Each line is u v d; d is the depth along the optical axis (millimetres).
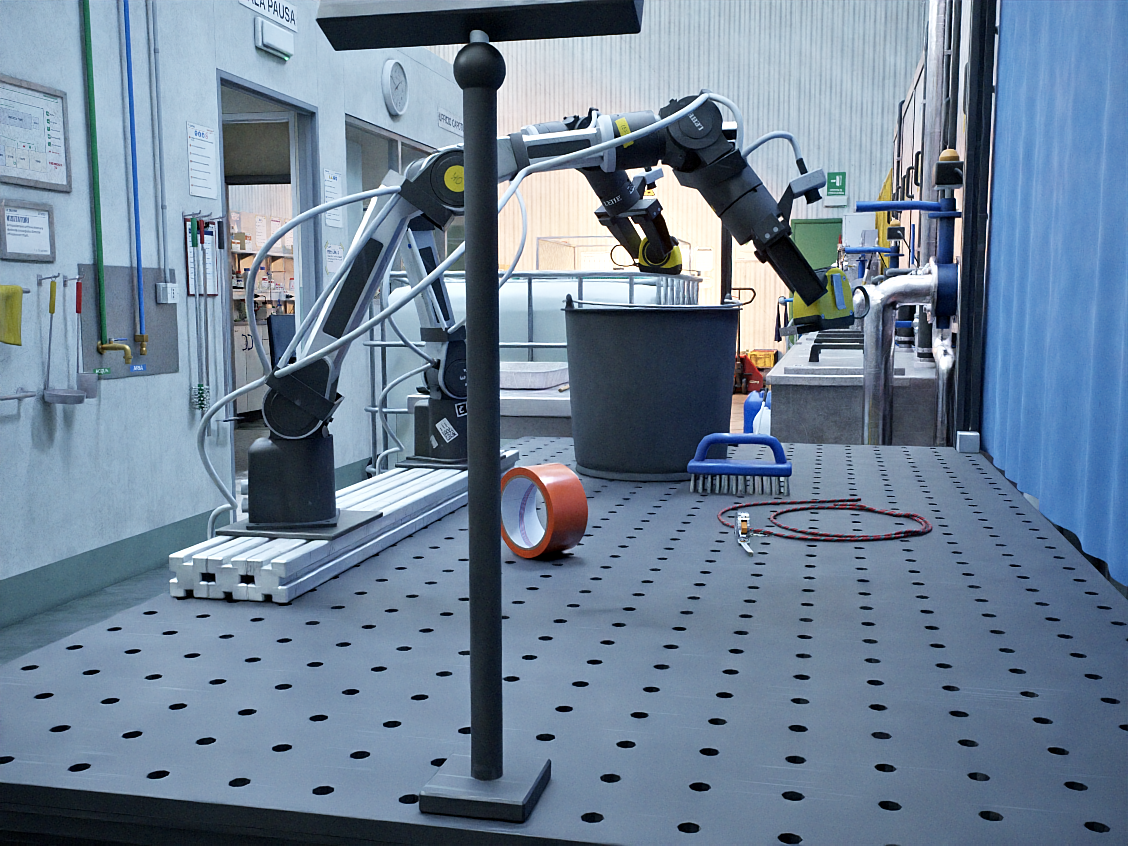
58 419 3920
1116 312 1162
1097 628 950
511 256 14862
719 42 13974
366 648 895
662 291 3830
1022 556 1217
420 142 7263
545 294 3486
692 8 14006
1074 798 626
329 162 5959
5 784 651
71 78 3955
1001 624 961
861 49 13607
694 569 1157
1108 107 1189
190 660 867
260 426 9669
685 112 1086
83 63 4015
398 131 6888
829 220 13884
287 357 1110
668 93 14175
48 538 3885
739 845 570
